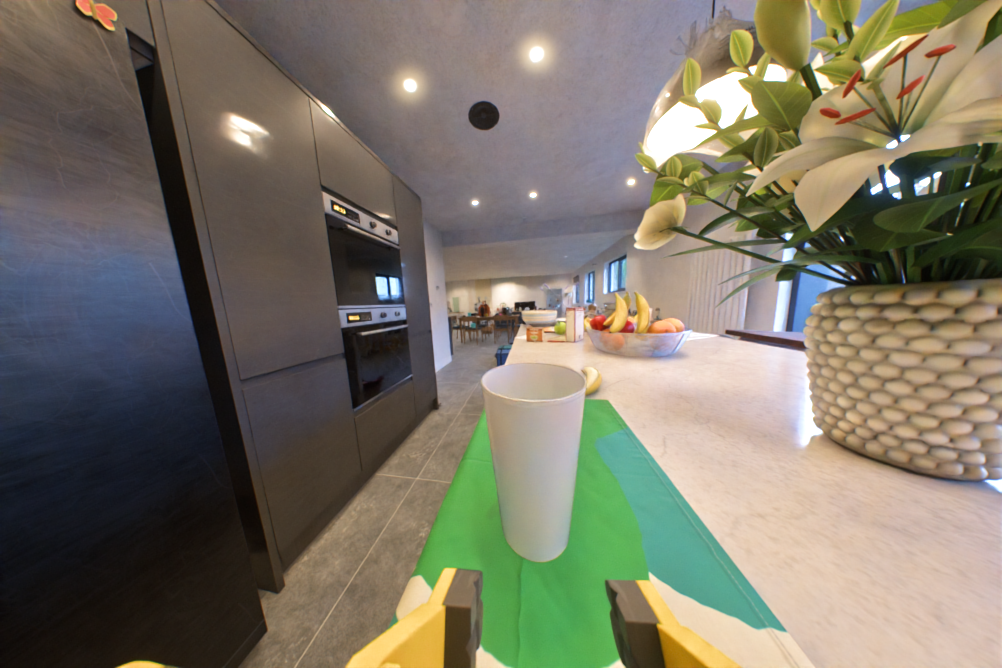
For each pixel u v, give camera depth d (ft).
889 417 0.716
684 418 1.104
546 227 11.614
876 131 0.555
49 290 1.229
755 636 0.389
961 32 0.461
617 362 2.127
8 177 1.134
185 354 1.719
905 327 0.664
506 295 36.518
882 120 0.547
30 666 1.149
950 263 0.668
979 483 0.663
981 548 0.500
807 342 0.924
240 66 2.417
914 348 0.658
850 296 0.774
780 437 0.925
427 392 6.599
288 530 2.788
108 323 1.403
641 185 8.357
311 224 3.184
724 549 0.528
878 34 0.549
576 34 3.509
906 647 0.368
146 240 1.552
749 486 0.698
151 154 1.580
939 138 0.454
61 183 1.267
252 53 2.527
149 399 1.549
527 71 4.044
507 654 0.383
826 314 0.840
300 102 3.061
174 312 1.670
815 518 0.589
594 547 0.545
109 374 1.402
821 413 0.894
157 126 1.978
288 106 2.904
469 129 5.330
